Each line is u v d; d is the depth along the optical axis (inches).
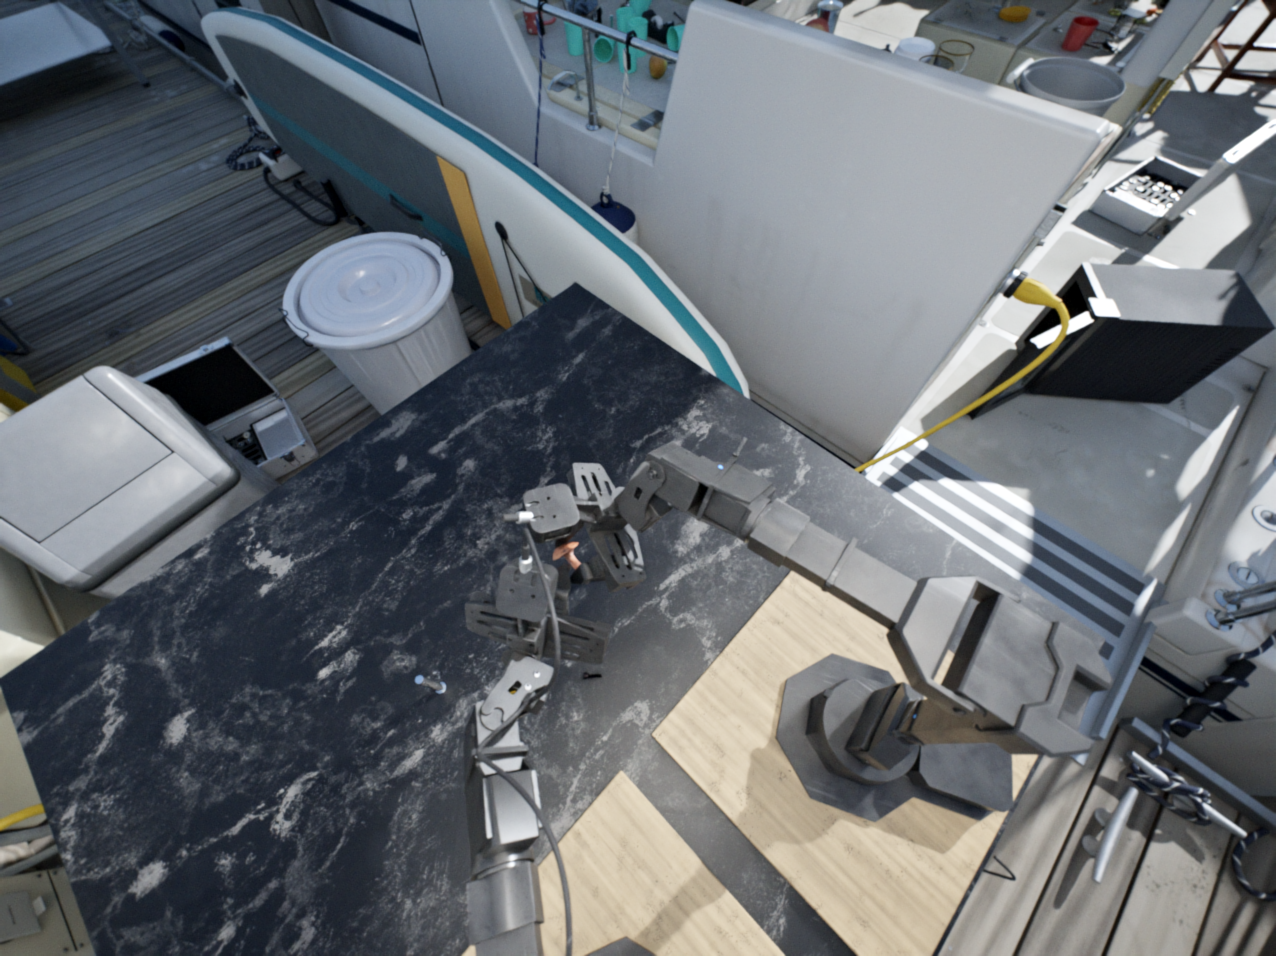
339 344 55.59
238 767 30.00
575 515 19.06
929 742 20.85
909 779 27.82
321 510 38.29
